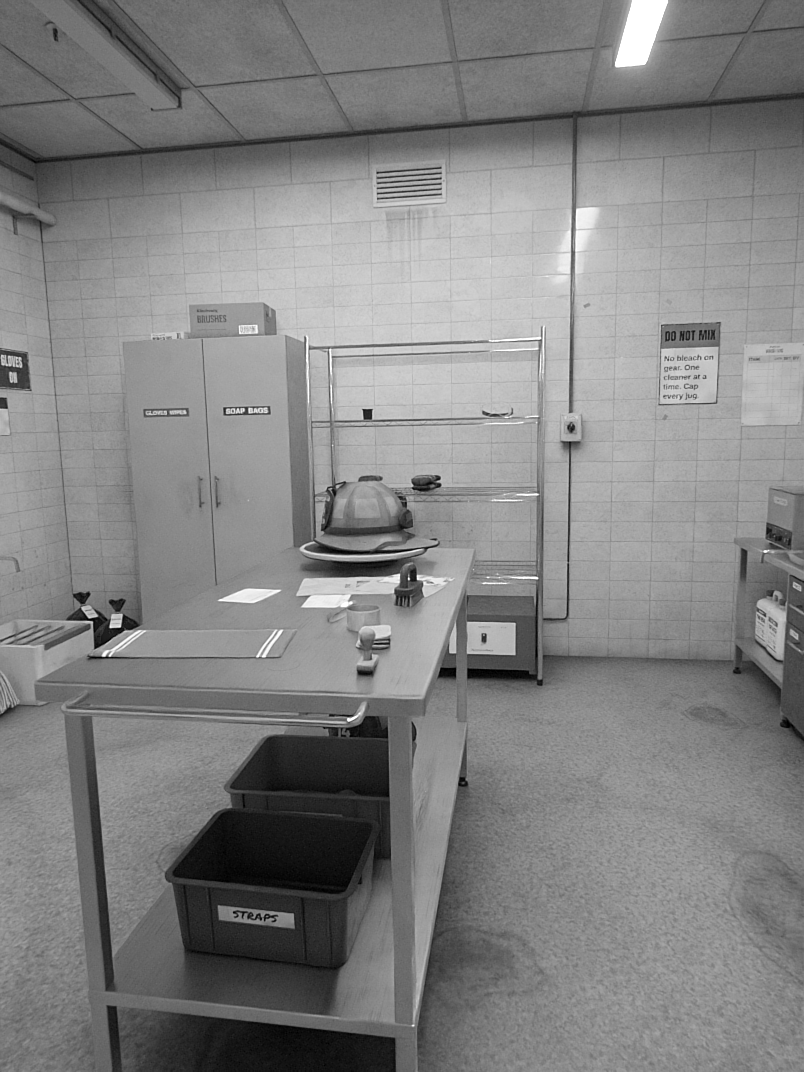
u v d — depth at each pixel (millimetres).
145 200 4258
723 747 3022
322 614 1747
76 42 2881
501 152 3918
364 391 4223
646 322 3930
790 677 3080
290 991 1416
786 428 3901
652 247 3872
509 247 3982
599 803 2594
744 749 3000
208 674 1329
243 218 4185
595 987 1745
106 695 1292
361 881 1511
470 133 3928
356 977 1449
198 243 4246
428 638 1529
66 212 4343
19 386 4194
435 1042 1597
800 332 3820
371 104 3672
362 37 3043
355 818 1714
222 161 4155
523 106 3732
